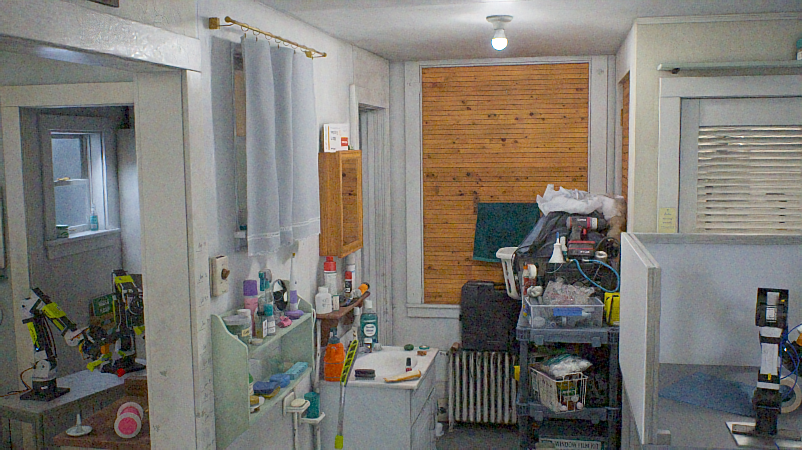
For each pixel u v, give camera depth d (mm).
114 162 4721
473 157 5104
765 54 3339
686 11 3272
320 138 3740
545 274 4644
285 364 3214
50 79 3810
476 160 5102
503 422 5233
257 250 2792
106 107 4630
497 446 4857
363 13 3250
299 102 3171
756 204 3423
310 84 3354
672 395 2887
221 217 2668
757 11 3279
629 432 3360
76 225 4508
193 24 2450
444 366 5276
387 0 2964
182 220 2419
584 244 4191
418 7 3123
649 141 3473
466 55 4833
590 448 4094
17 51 1829
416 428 3617
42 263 4024
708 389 2968
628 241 3023
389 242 5143
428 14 3294
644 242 3274
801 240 3163
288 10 3152
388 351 4117
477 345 5076
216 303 2636
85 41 1861
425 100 5128
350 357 3216
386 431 3596
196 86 2432
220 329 2552
